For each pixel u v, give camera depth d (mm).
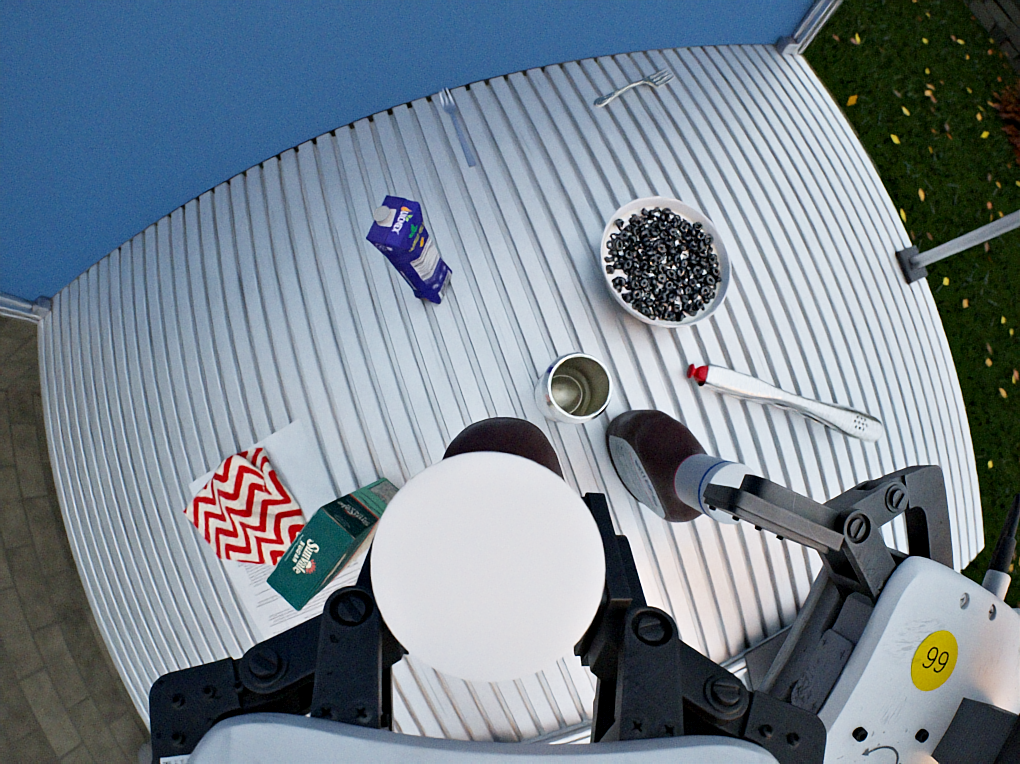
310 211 492
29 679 636
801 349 491
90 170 332
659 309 427
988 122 1701
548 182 501
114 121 299
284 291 480
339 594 76
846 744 74
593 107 517
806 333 489
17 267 366
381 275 484
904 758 65
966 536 461
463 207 495
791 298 493
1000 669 63
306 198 506
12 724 486
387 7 347
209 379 465
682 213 447
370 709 54
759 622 458
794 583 456
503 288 497
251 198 493
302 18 316
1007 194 1638
